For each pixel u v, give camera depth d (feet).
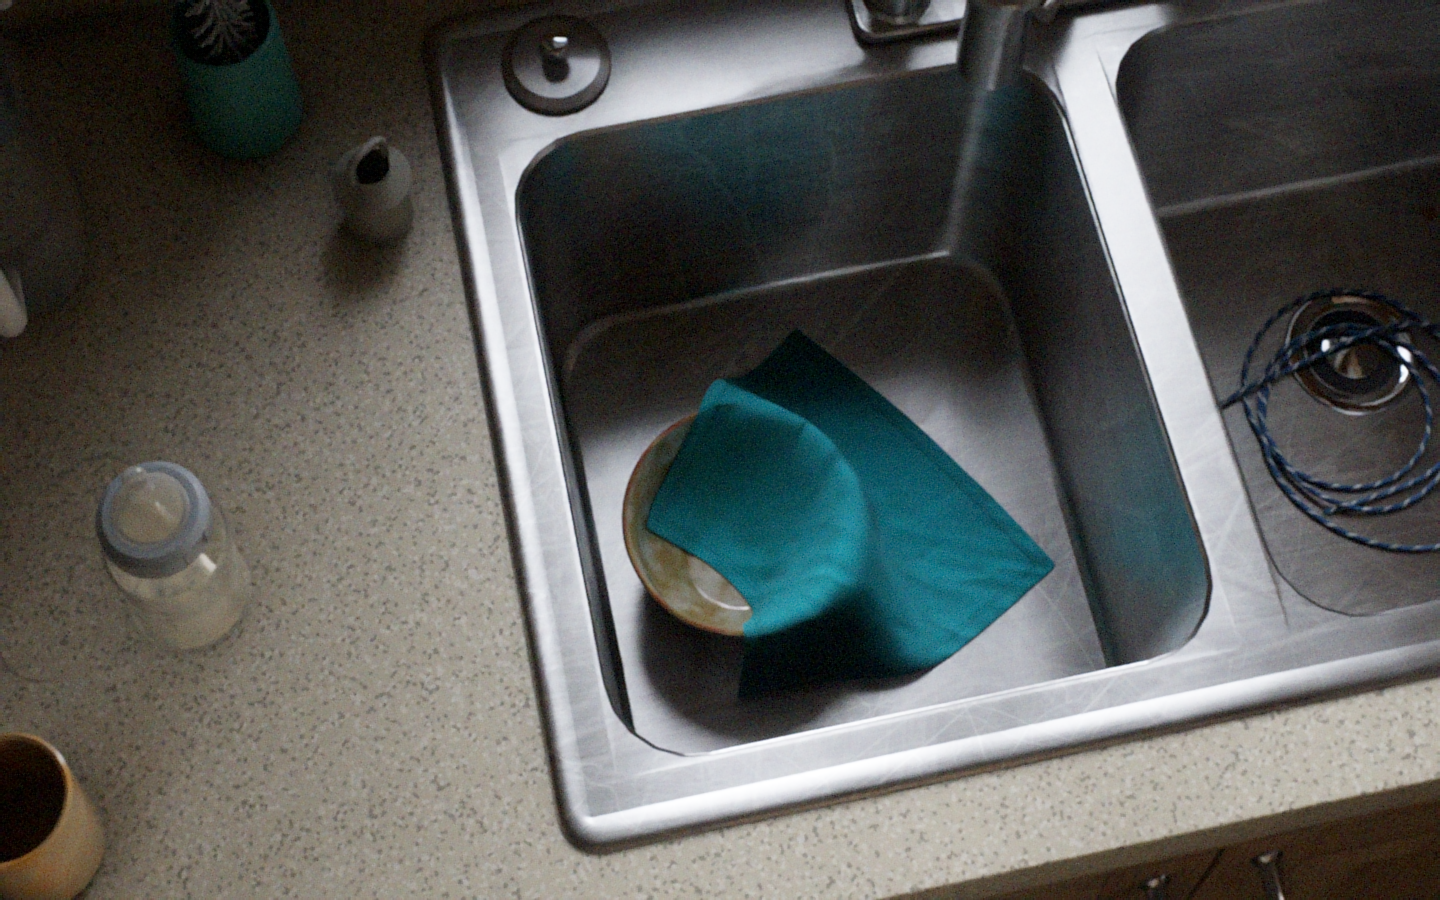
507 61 4.460
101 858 3.774
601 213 4.641
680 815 3.810
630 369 4.903
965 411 4.859
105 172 4.381
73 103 4.450
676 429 4.600
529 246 4.485
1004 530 4.734
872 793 3.837
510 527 4.043
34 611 3.982
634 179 4.569
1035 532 4.736
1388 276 5.005
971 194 4.837
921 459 4.805
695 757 3.861
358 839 3.806
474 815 3.824
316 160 4.393
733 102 4.444
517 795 3.839
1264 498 4.770
